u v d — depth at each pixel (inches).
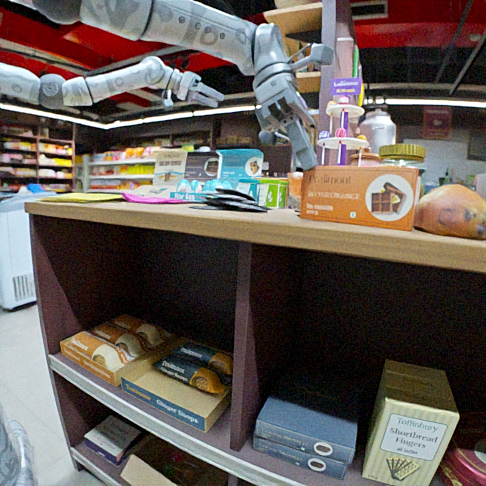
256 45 14.98
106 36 126.04
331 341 28.16
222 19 13.14
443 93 174.50
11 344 56.94
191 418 20.10
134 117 280.72
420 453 14.05
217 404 20.96
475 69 161.22
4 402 39.41
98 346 25.87
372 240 11.52
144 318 38.46
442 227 11.49
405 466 14.52
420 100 149.75
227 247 32.03
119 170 185.28
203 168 42.88
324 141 29.90
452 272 22.38
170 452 31.17
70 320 29.15
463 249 9.97
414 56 169.74
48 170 235.67
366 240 11.63
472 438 15.10
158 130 268.77
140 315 39.29
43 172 230.73
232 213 17.52
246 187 27.18
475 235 10.84
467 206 10.88
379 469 15.30
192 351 27.78
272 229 13.44
